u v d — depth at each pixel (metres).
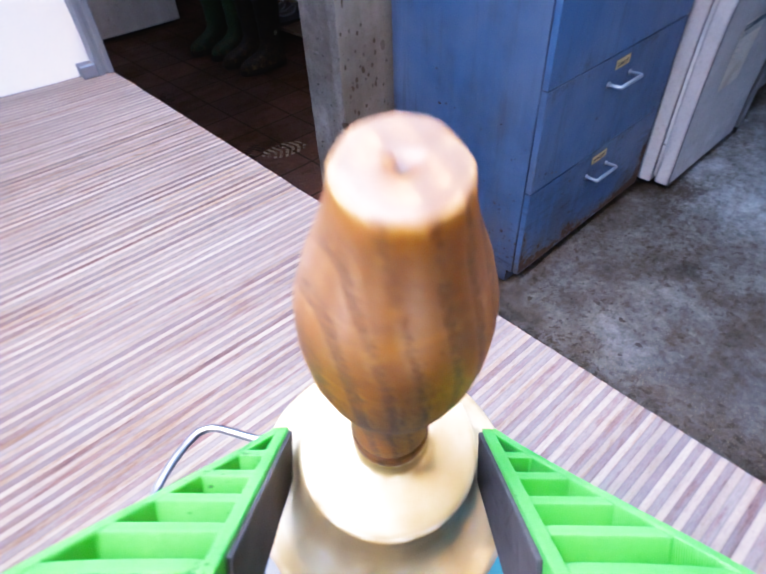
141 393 0.367
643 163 2.016
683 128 1.853
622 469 0.316
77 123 0.662
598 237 1.866
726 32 1.648
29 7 0.699
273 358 0.385
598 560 0.104
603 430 0.335
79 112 0.684
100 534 0.103
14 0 0.688
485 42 1.334
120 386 0.372
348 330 0.056
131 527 0.105
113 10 3.350
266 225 0.499
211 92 2.839
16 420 0.356
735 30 1.692
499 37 1.300
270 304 0.424
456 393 0.069
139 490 0.317
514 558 0.113
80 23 0.722
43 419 0.355
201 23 3.642
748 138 2.306
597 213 1.965
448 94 1.501
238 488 0.127
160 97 2.816
